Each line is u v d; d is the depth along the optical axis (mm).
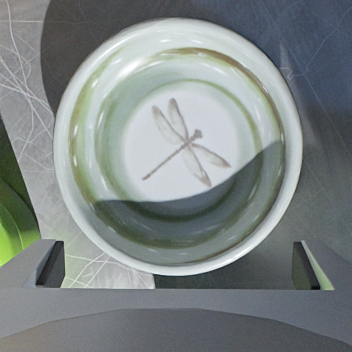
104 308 125
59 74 357
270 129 329
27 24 355
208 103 336
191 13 338
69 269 376
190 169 344
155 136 345
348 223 342
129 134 347
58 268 201
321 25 328
